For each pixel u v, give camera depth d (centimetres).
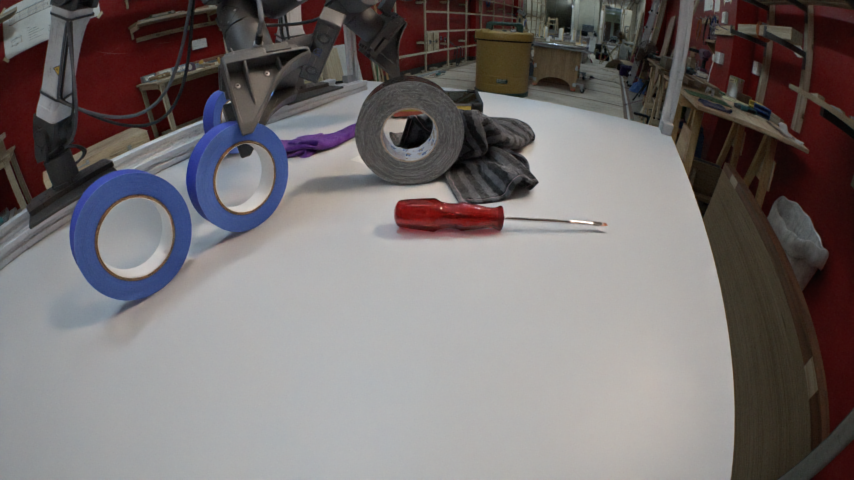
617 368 20.3
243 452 16.7
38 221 35.5
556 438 17.0
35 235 36.2
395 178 43.8
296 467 16.3
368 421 18.9
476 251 32.4
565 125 66.3
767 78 113.9
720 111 94.0
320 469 16.2
